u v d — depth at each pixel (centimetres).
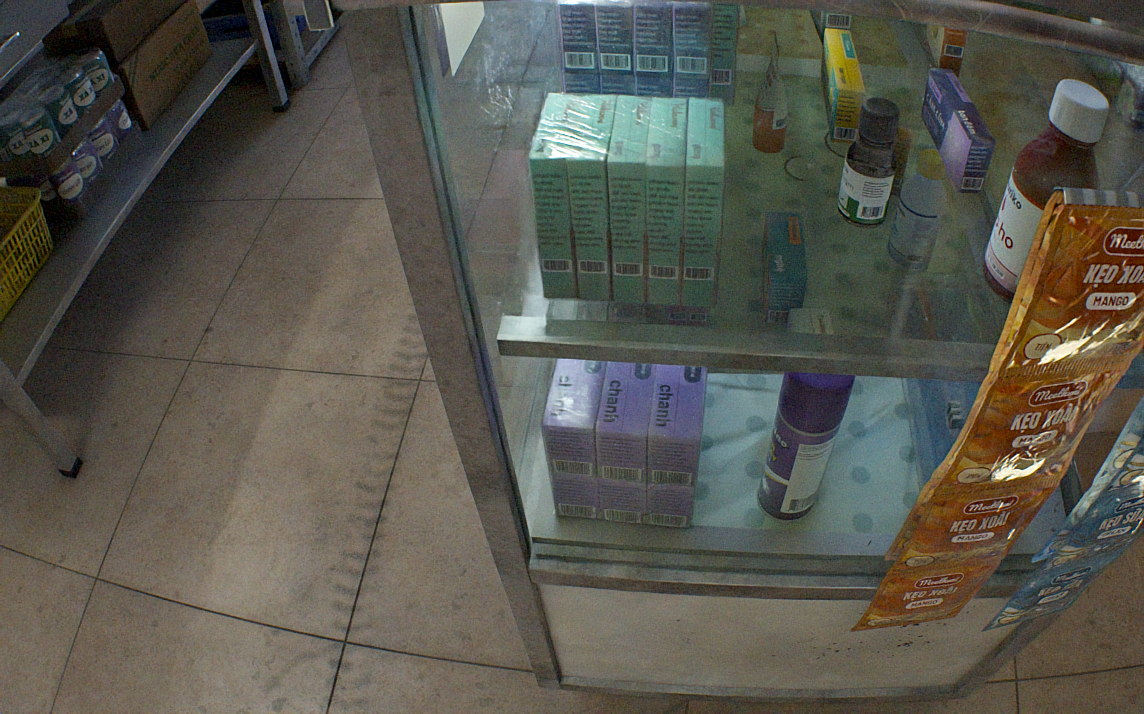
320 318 139.8
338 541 110.2
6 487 117.4
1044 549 41.6
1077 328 27.2
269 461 119.9
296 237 155.4
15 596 102.8
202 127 189.7
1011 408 31.3
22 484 117.9
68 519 113.0
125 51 139.4
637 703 92.5
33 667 94.5
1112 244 24.1
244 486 117.0
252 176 171.6
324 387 129.3
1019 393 30.7
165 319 142.9
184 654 97.9
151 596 104.0
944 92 50.5
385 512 113.2
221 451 121.6
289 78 201.4
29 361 108.3
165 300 146.5
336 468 118.6
